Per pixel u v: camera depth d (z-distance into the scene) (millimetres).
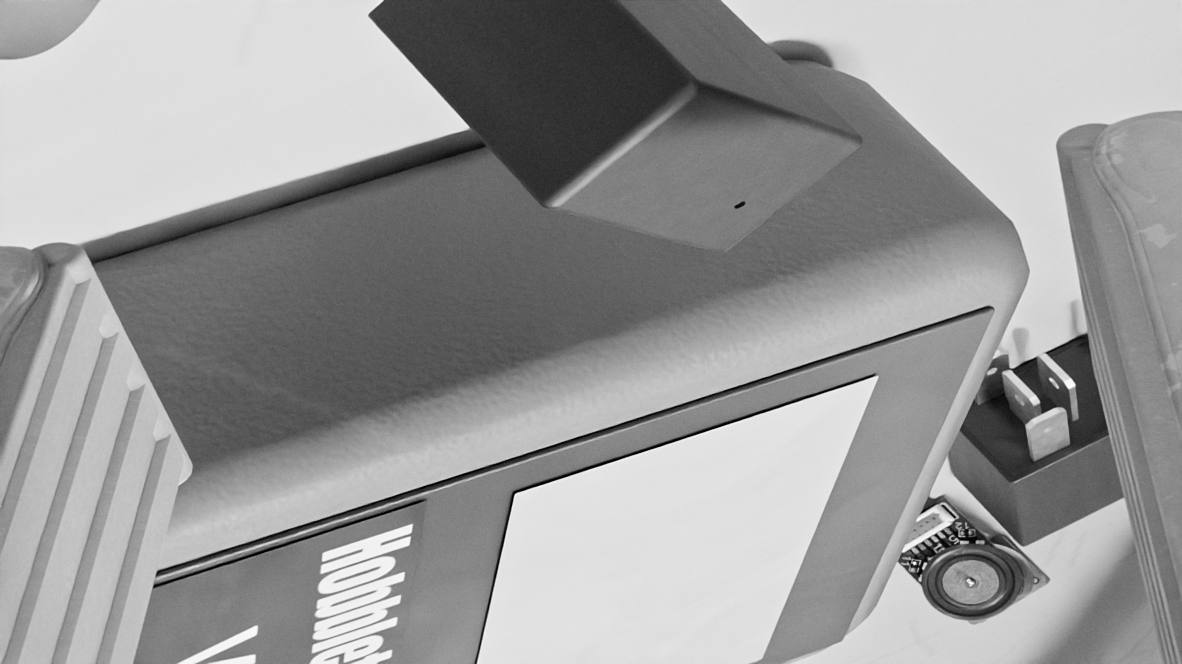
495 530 247
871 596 306
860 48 273
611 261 245
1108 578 440
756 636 295
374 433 232
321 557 236
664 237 213
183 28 224
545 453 239
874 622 409
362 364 235
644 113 199
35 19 138
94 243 243
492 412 235
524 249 245
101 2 217
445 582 251
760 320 243
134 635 183
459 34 209
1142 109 311
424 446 233
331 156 248
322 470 230
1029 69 292
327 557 236
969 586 374
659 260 245
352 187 250
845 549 287
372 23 235
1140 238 166
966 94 290
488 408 235
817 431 259
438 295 241
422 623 256
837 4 265
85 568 178
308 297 240
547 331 239
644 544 263
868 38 272
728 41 213
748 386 246
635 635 280
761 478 262
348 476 231
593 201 204
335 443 231
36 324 179
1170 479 149
